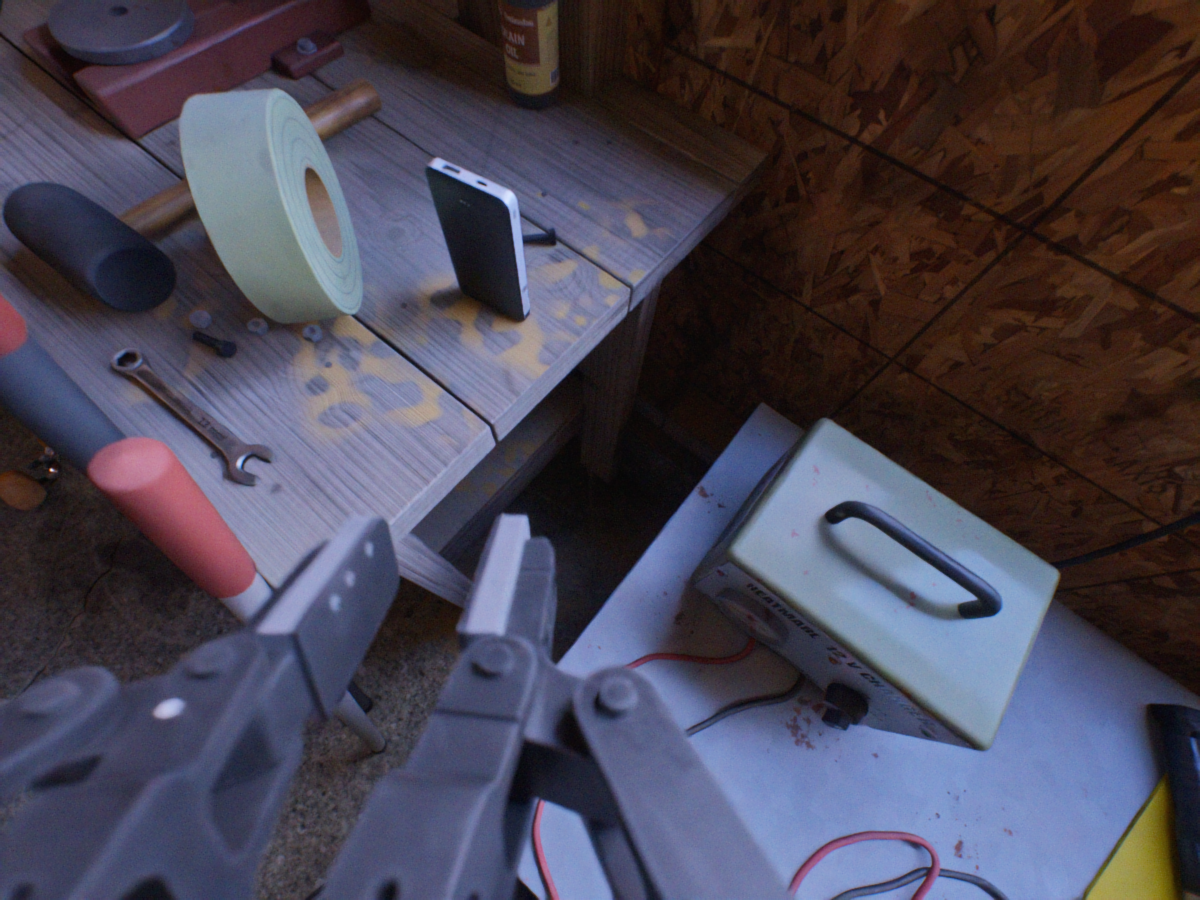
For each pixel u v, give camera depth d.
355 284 0.422
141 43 0.468
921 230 0.503
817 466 0.440
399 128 0.528
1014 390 0.561
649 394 0.957
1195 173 0.360
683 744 0.064
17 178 0.473
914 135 0.450
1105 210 0.405
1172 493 0.532
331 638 0.092
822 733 0.500
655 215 0.497
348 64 0.565
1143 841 0.475
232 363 0.407
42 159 0.485
